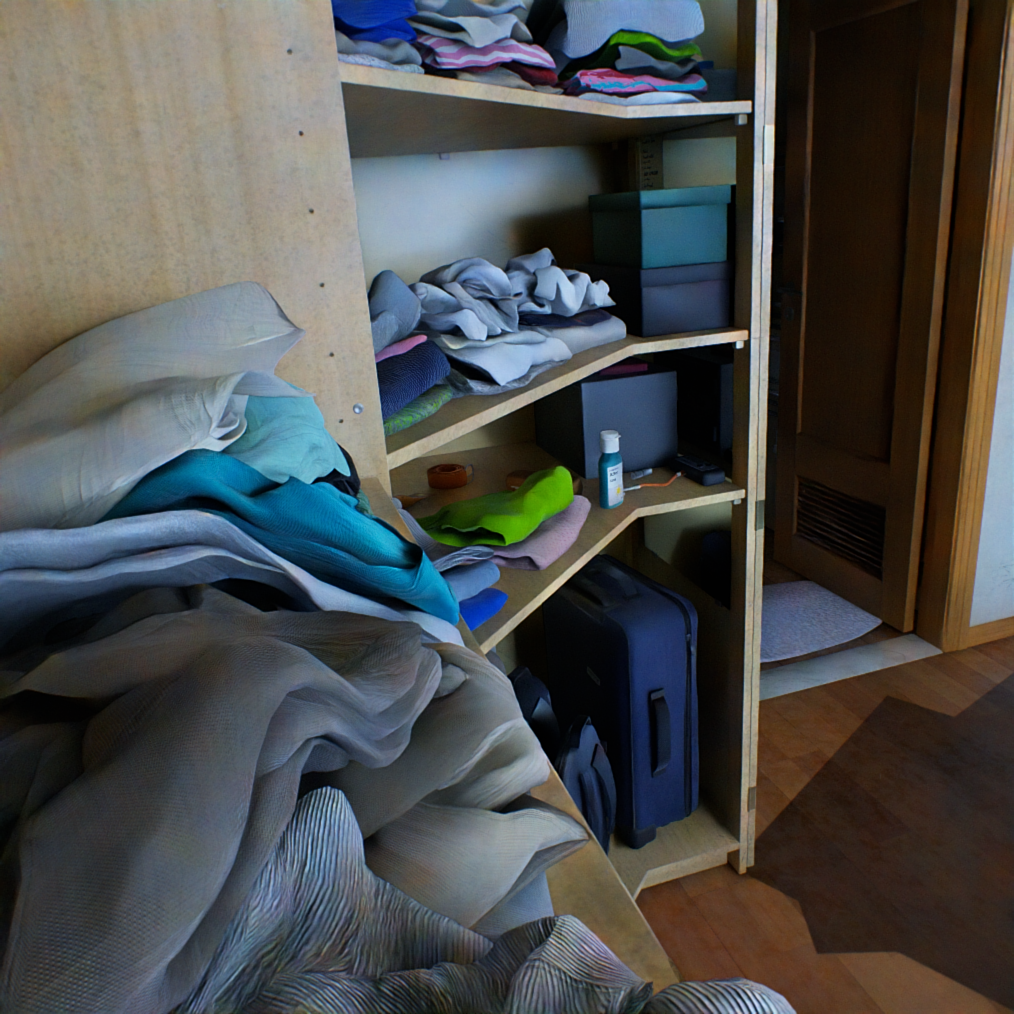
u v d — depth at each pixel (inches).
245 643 7.64
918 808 81.54
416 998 7.77
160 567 13.41
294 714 7.65
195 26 27.13
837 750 90.88
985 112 88.74
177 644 11.01
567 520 57.72
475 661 13.30
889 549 112.26
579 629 73.27
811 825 80.49
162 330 22.82
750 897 72.81
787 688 102.50
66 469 15.06
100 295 28.58
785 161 118.10
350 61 32.39
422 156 71.01
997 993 62.37
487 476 71.45
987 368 96.30
